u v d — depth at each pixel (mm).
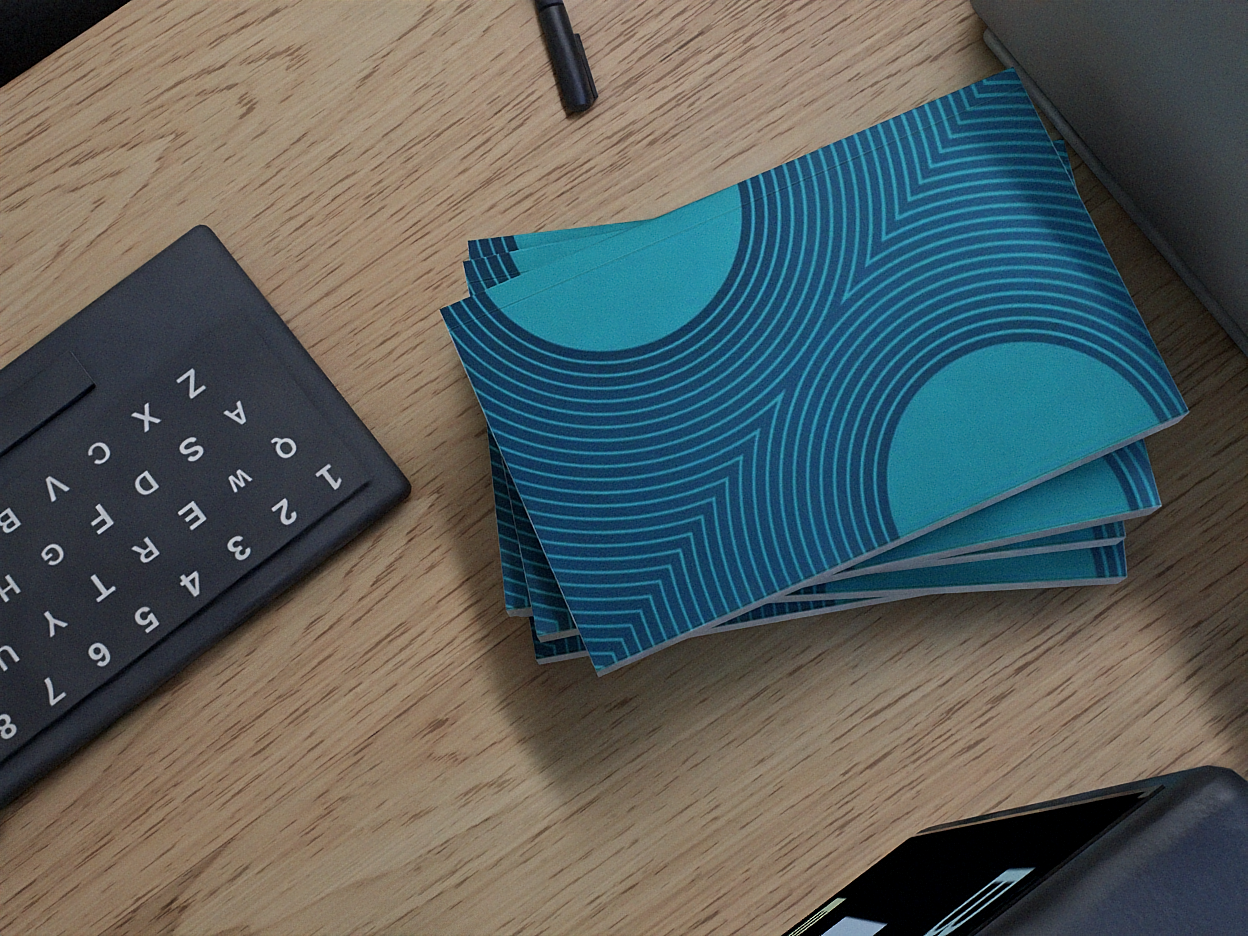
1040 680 691
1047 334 638
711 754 687
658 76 739
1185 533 701
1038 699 690
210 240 714
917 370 636
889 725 689
